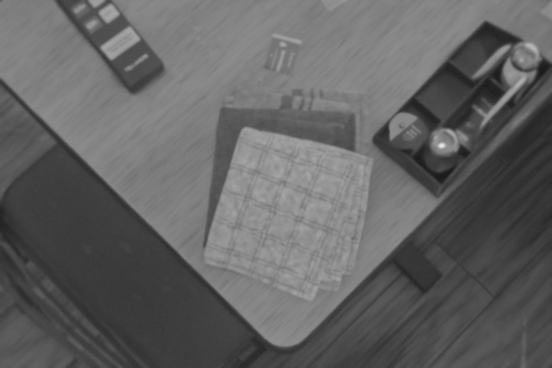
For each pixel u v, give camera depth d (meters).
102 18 1.708
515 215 2.421
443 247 2.404
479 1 1.739
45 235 1.913
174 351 1.861
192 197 1.659
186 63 1.714
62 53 1.720
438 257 2.398
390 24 1.730
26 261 2.189
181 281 1.894
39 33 1.728
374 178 1.665
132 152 1.678
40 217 1.921
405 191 1.660
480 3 1.738
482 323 2.361
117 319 1.877
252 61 1.715
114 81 1.707
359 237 1.619
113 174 1.669
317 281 1.615
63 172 1.943
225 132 1.637
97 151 1.678
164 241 1.643
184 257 1.636
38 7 1.740
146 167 1.672
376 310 2.369
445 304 2.372
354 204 1.609
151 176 1.668
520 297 2.375
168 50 1.720
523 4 1.737
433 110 1.689
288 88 1.703
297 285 1.618
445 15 1.733
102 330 1.920
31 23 1.733
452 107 1.690
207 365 1.860
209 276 1.628
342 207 1.599
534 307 2.369
